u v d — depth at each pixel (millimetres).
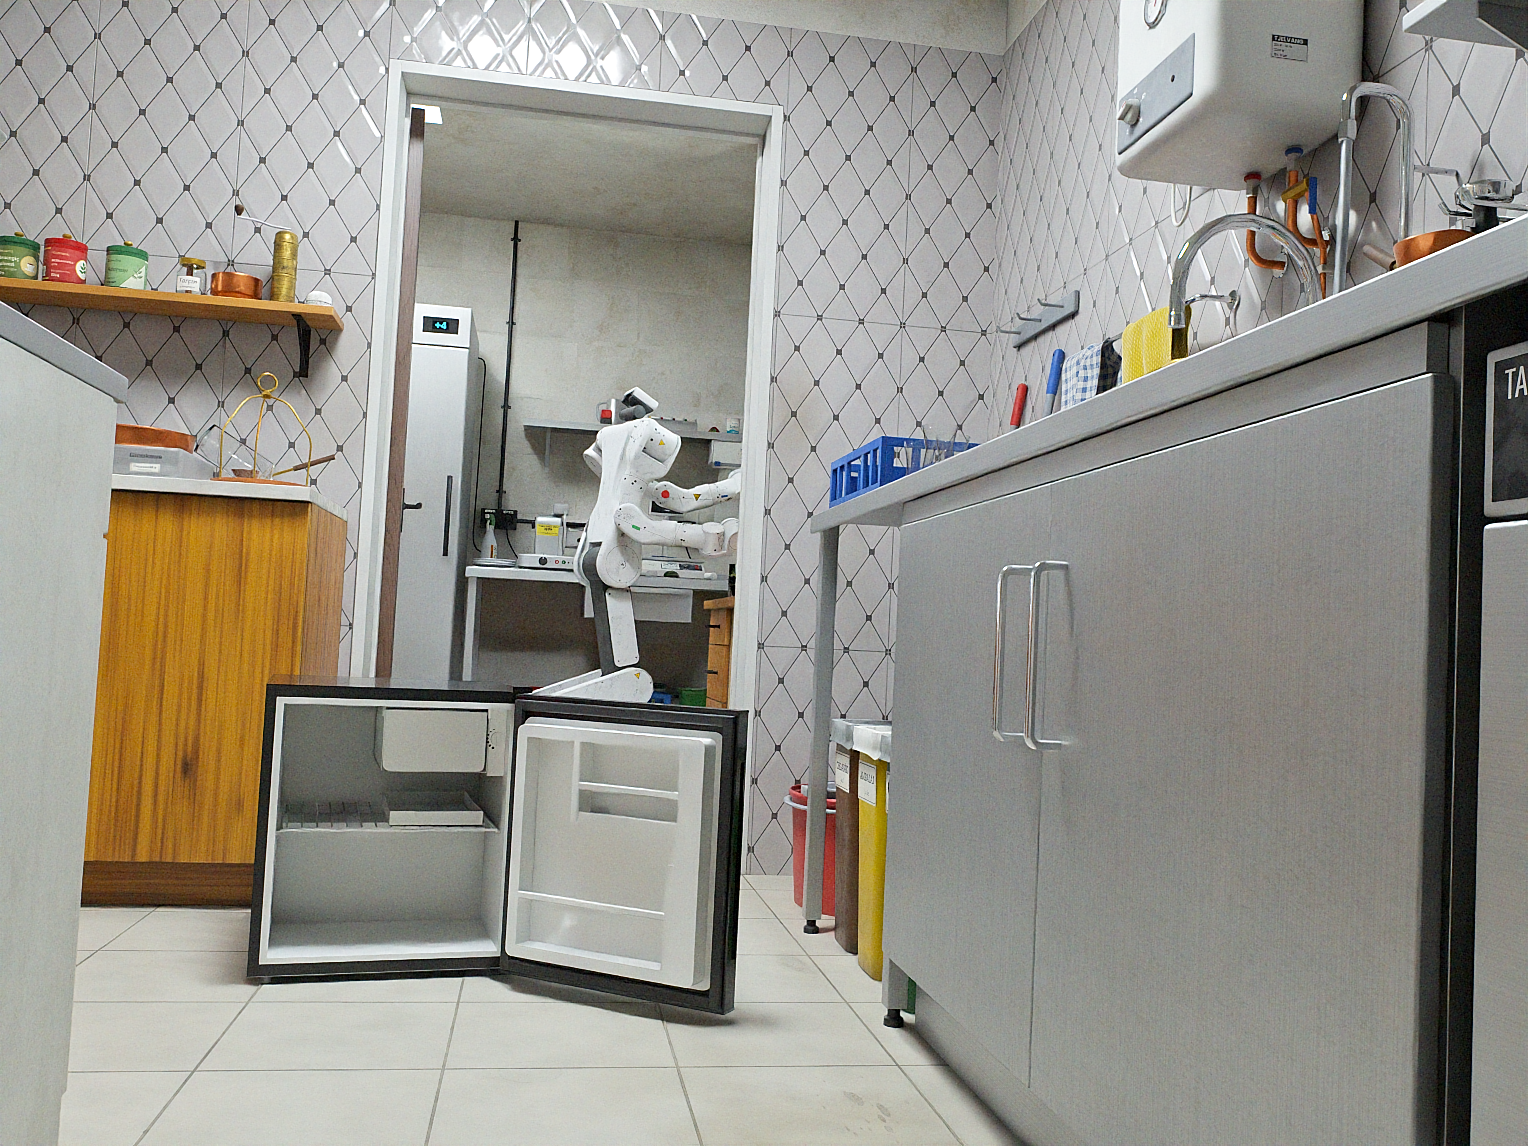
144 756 2676
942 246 3578
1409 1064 843
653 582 5664
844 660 3484
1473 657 856
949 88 3600
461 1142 1553
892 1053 1974
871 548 3509
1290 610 1007
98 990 2098
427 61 3356
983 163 3609
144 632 2686
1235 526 1094
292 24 3301
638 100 3454
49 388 1219
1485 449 827
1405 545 876
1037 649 1432
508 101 3502
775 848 3431
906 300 3554
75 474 1298
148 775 2676
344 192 3306
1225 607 1103
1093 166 2959
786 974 2412
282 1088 1702
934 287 3570
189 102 3250
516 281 6262
